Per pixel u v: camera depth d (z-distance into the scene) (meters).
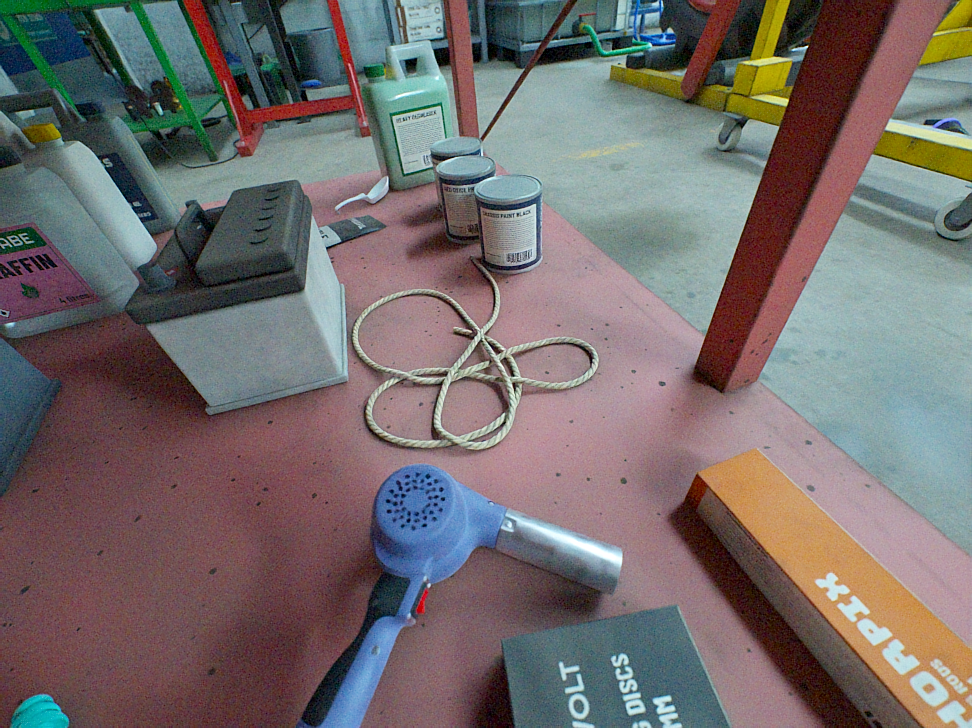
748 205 1.260
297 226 0.502
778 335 0.438
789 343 0.812
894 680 0.249
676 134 1.818
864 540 0.349
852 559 0.298
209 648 0.333
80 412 0.548
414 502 0.309
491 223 0.656
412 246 0.816
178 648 0.335
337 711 0.251
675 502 0.387
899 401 0.690
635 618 0.283
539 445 0.447
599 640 0.276
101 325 0.702
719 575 0.339
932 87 1.992
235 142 2.402
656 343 0.549
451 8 1.013
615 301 0.625
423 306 0.660
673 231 1.182
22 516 0.439
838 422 0.670
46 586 0.381
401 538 0.292
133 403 0.552
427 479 0.320
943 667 0.251
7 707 0.316
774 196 0.352
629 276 0.672
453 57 1.083
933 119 1.530
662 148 1.702
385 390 0.529
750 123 1.839
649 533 0.369
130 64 3.656
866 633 0.266
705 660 0.299
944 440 0.631
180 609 0.356
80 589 0.377
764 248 0.375
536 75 3.143
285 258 0.429
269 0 2.603
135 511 0.431
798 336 0.824
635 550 0.359
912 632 0.265
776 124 1.379
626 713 0.248
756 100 1.426
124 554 0.397
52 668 0.332
